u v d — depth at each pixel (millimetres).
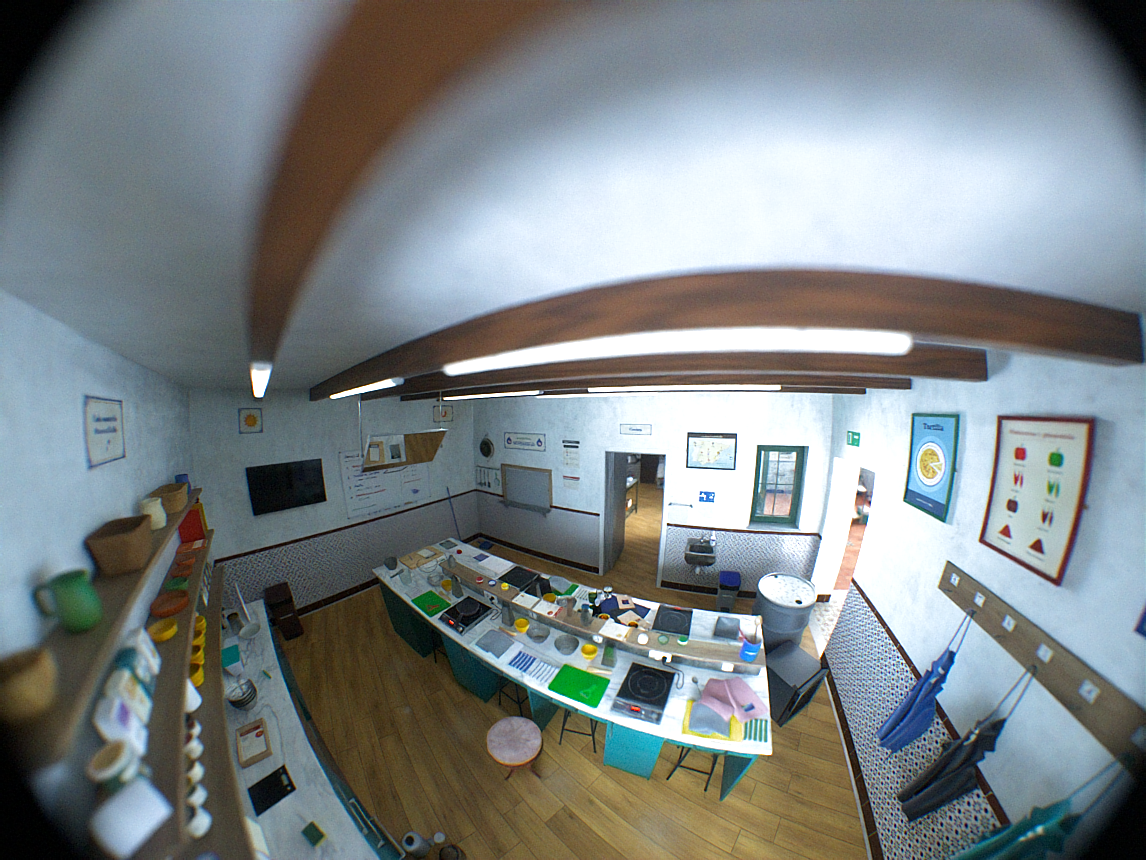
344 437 2891
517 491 4701
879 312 380
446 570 2412
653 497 7967
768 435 2888
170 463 725
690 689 1164
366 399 2901
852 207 241
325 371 1578
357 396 3051
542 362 1621
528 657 1495
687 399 3332
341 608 2415
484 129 208
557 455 4243
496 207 366
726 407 3114
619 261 568
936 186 121
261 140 101
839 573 2938
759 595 2073
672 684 1183
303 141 73
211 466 1354
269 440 1982
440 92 79
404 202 308
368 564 3048
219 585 823
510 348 843
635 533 5543
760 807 594
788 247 407
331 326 768
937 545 743
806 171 215
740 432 3049
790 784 666
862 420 1807
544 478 4449
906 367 736
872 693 798
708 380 1830
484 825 629
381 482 3382
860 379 1308
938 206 145
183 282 214
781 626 1765
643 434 3611
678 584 3446
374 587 3049
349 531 2860
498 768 1064
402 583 2163
